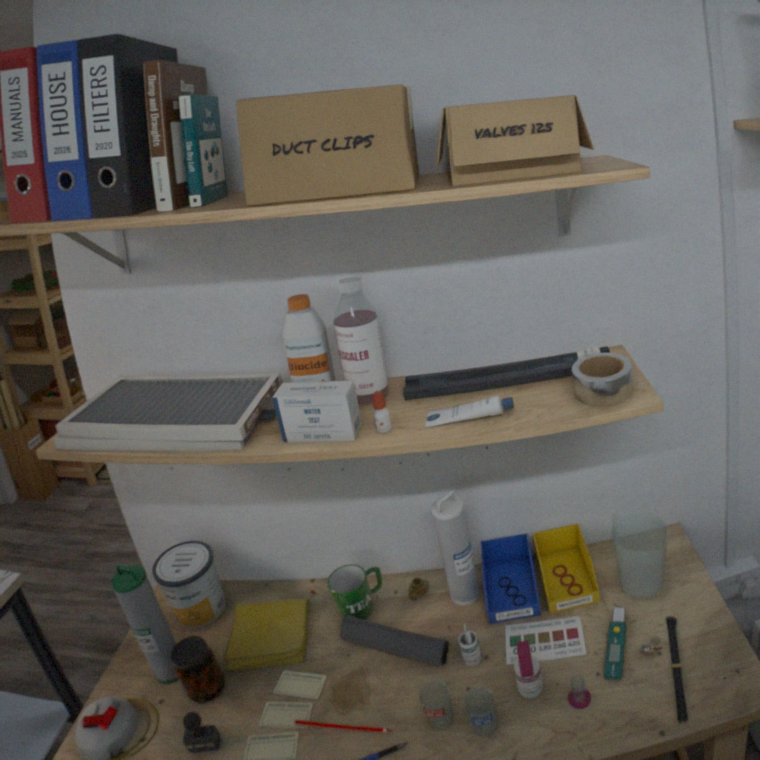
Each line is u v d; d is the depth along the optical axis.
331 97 0.743
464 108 0.776
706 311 1.067
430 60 0.977
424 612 0.847
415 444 0.735
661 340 1.051
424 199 0.740
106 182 0.711
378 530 0.952
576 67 1.022
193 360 0.896
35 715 0.770
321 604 0.853
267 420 0.794
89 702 0.533
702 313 1.066
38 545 1.608
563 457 1.017
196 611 0.752
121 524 1.861
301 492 0.927
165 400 0.778
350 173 0.747
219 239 0.910
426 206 0.975
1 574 0.830
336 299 0.946
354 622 0.774
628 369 0.838
